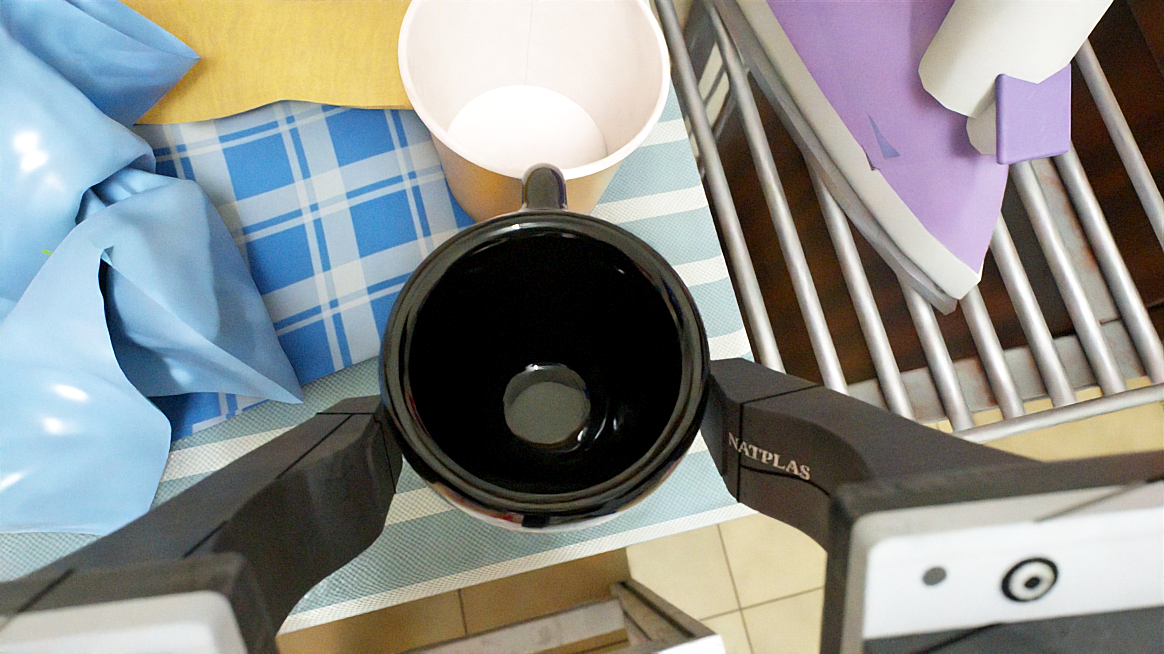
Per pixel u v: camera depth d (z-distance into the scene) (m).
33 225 0.181
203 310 0.174
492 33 0.219
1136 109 0.335
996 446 1.095
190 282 0.172
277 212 0.231
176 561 0.073
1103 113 0.278
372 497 0.124
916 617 0.072
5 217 0.177
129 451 0.186
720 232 0.924
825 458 0.110
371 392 0.220
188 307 0.168
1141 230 0.345
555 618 0.843
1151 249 0.342
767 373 0.132
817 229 0.663
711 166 0.278
